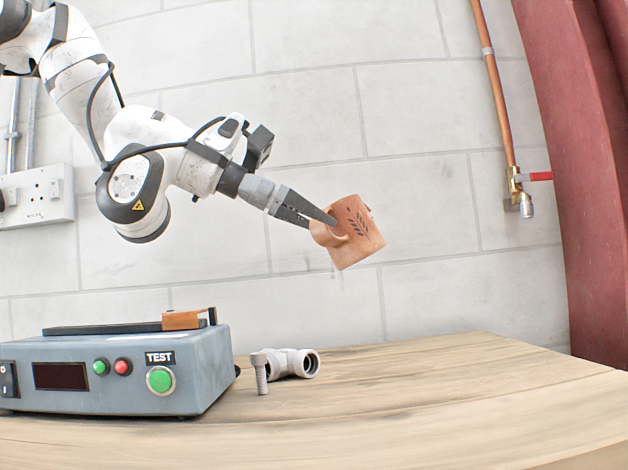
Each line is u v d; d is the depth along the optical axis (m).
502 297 0.905
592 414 0.293
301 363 0.591
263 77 0.962
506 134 0.893
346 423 0.386
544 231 0.913
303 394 0.515
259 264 0.929
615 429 0.253
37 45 0.648
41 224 0.943
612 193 0.693
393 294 0.914
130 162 0.631
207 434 0.381
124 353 0.428
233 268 0.930
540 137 0.931
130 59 0.980
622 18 0.743
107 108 0.720
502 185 0.925
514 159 0.890
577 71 0.742
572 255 0.864
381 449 0.311
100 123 0.729
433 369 0.568
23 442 0.339
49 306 0.937
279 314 0.919
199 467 0.300
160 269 0.935
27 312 0.938
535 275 0.906
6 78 0.993
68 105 0.670
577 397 0.342
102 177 0.631
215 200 0.943
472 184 0.927
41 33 0.643
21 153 0.972
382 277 0.918
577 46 0.721
